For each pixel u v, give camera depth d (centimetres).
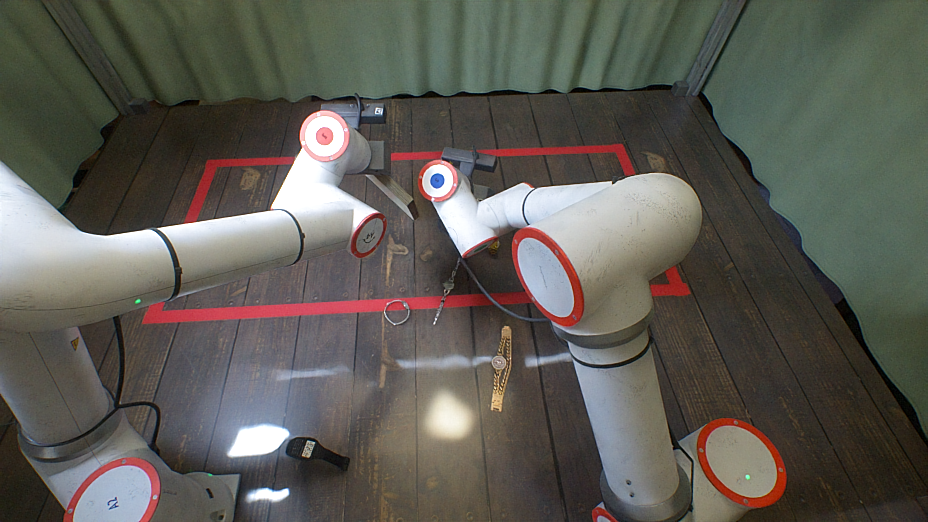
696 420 87.3
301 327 98.7
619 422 52.0
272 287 104.8
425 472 81.5
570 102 148.3
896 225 91.0
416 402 89.0
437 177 84.4
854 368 93.9
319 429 85.9
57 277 37.1
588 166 130.0
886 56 90.7
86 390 58.6
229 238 50.1
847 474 81.8
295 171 71.6
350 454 83.2
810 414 88.2
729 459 62.4
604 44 140.0
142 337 97.0
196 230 48.1
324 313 100.8
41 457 59.0
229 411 87.8
